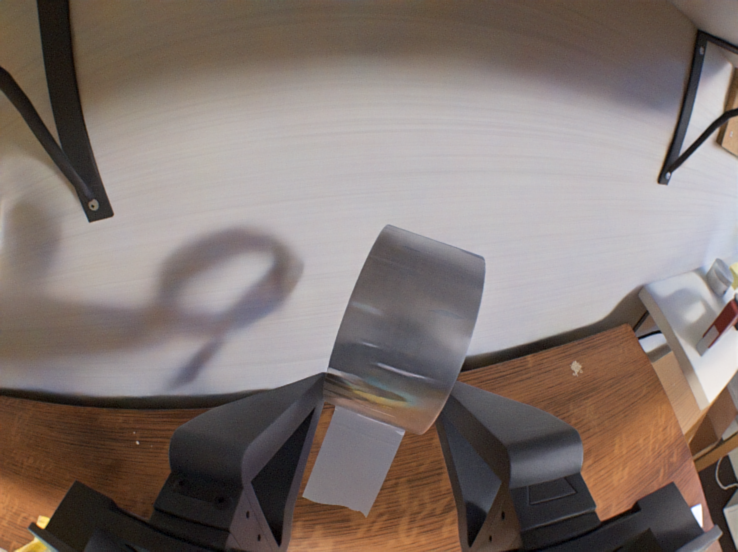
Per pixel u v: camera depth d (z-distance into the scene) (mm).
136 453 259
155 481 242
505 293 317
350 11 132
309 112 168
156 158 162
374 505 253
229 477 62
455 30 146
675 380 571
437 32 146
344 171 198
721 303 367
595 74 168
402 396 106
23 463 194
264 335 288
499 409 87
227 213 200
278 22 129
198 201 189
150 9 102
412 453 289
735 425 801
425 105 177
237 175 184
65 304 213
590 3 128
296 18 130
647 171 239
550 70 167
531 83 173
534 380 341
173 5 106
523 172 221
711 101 179
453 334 102
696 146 188
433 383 102
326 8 129
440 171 210
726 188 288
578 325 416
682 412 505
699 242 369
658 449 256
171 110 146
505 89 175
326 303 275
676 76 163
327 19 133
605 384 331
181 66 131
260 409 90
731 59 124
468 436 88
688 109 183
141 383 311
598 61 161
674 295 380
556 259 299
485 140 199
